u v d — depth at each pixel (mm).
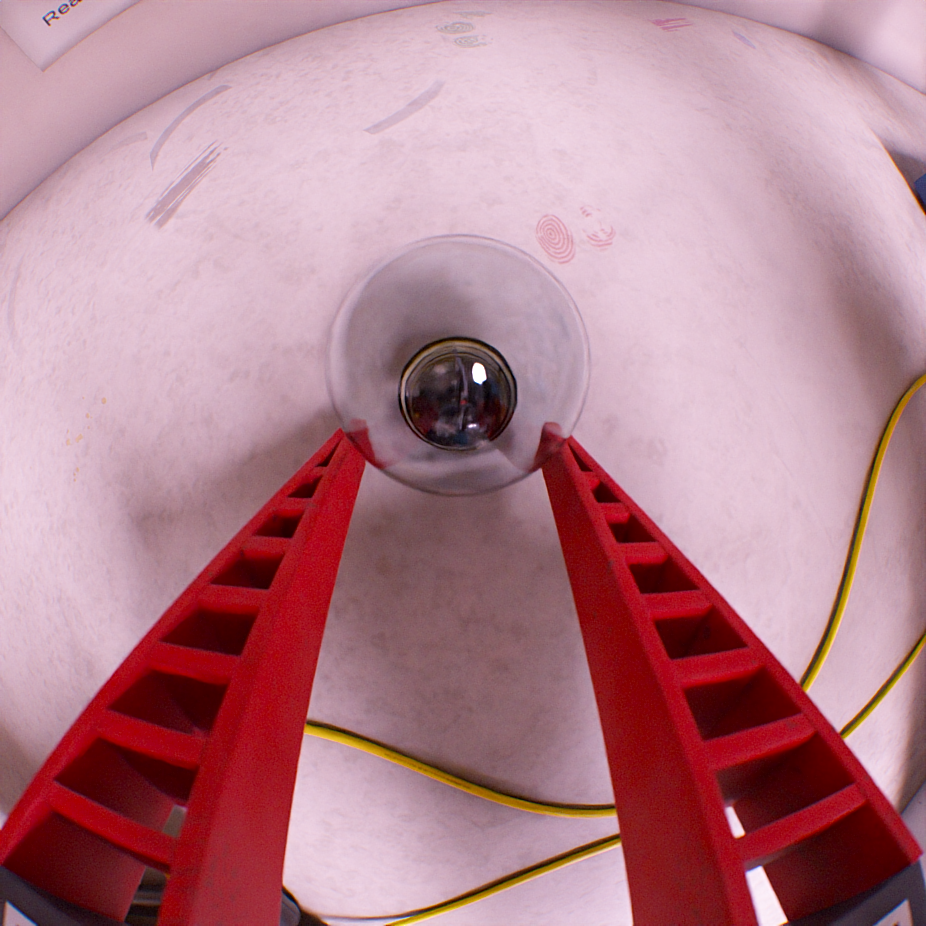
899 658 126
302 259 136
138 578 126
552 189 139
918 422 135
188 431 130
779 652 127
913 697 124
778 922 111
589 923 115
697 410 133
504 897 117
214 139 141
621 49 149
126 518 128
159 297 134
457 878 118
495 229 137
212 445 130
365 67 145
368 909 115
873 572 129
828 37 158
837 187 145
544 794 122
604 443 132
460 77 144
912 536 131
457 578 128
